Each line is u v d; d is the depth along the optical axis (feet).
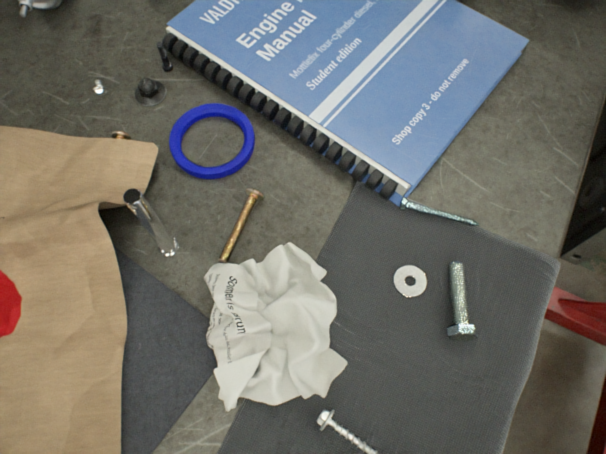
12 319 1.089
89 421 0.990
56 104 1.363
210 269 1.106
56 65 1.423
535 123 1.341
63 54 1.441
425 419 1.021
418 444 1.000
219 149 1.301
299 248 1.184
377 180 1.196
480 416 1.017
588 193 1.531
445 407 1.030
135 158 1.242
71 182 1.238
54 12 1.514
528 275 1.142
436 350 1.080
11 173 1.232
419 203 1.231
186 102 1.366
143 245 1.186
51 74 1.409
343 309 1.117
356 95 1.302
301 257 1.112
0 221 1.135
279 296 1.113
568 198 1.244
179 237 1.195
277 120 1.284
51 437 0.986
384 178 1.226
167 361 1.063
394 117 1.273
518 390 1.042
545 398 3.627
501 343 1.082
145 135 1.320
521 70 1.420
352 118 1.270
